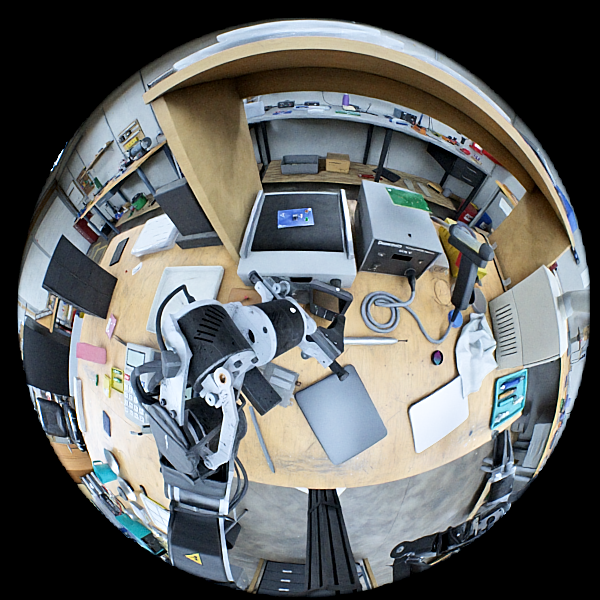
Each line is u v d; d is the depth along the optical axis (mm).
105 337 331
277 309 166
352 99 896
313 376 300
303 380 298
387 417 267
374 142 1371
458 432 231
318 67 101
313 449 254
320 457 248
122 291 382
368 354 308
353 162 1643
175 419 88
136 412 229
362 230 324
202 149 148
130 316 351
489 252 172
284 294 225
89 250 1937
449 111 105
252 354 120
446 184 1577
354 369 294
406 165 1549
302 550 494
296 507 748
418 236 256
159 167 1471
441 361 288
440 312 327
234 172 252
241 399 155
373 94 144
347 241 307
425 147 1203
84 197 1048
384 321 327
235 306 161
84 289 248
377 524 601
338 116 772
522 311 190
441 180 1513
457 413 243
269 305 167
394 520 591
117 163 989
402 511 627
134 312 354
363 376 296
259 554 428
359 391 280
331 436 253
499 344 265
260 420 275
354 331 323
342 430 257
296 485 226
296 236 320
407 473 216
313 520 200
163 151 1250
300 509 739
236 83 124
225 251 395
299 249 311
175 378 91
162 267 395
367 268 344
